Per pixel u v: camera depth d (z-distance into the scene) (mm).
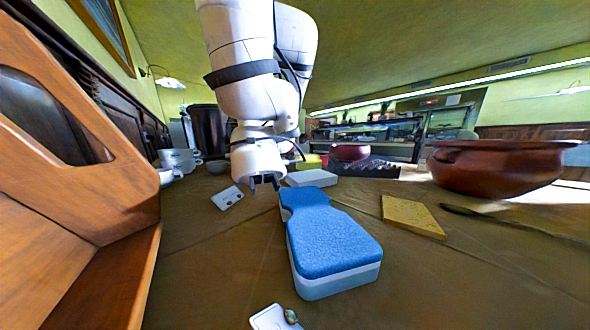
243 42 124
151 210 135
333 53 1784
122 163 116
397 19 1279
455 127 2638
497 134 2320
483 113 2402
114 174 114
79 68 297
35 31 218
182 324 74
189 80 2567
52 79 89
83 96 98
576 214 175
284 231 147
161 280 97
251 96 157
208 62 1971
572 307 80
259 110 174
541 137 2043
